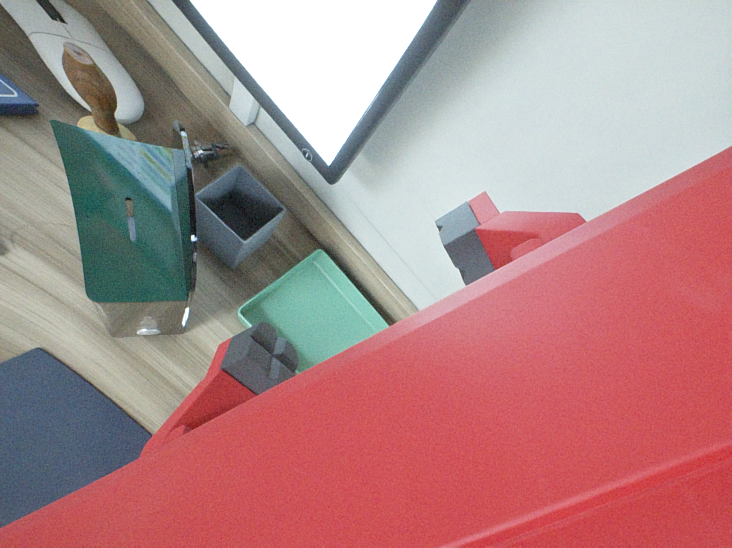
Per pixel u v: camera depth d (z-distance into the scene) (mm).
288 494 51
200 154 529
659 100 293
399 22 260
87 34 496
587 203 376
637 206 55
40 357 439
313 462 53
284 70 339
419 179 465
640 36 277
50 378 440
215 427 71
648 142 314
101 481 80
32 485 423
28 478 423
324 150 379
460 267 97
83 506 75
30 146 476
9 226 453
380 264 622
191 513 58
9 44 494
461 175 430
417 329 60
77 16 501
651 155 319
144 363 487
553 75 318
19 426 425
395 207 518
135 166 374
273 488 53
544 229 75
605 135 328
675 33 269
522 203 413
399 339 61
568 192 379
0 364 427
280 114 378
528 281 55
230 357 109
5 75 485
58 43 481
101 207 354
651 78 287
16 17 483
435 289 589
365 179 513
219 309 543
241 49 349
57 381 442
